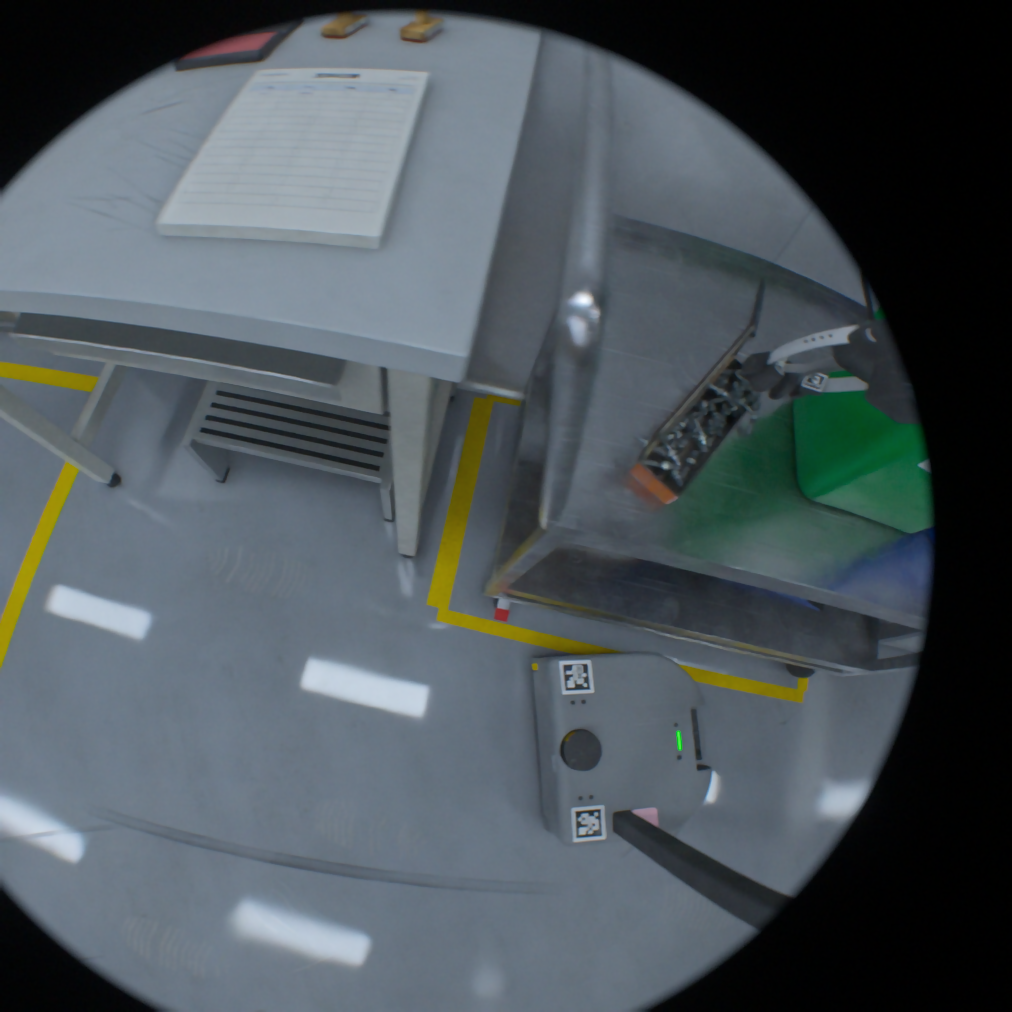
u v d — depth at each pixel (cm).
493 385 118.4
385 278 30.4
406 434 50.5
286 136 33.5
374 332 29.1
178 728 97.0
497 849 90.0
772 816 89.9
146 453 115.4
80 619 103.7
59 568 107.1
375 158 32.5
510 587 85.0
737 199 58.0
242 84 38.4
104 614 104.0
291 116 34.4
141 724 97.2
